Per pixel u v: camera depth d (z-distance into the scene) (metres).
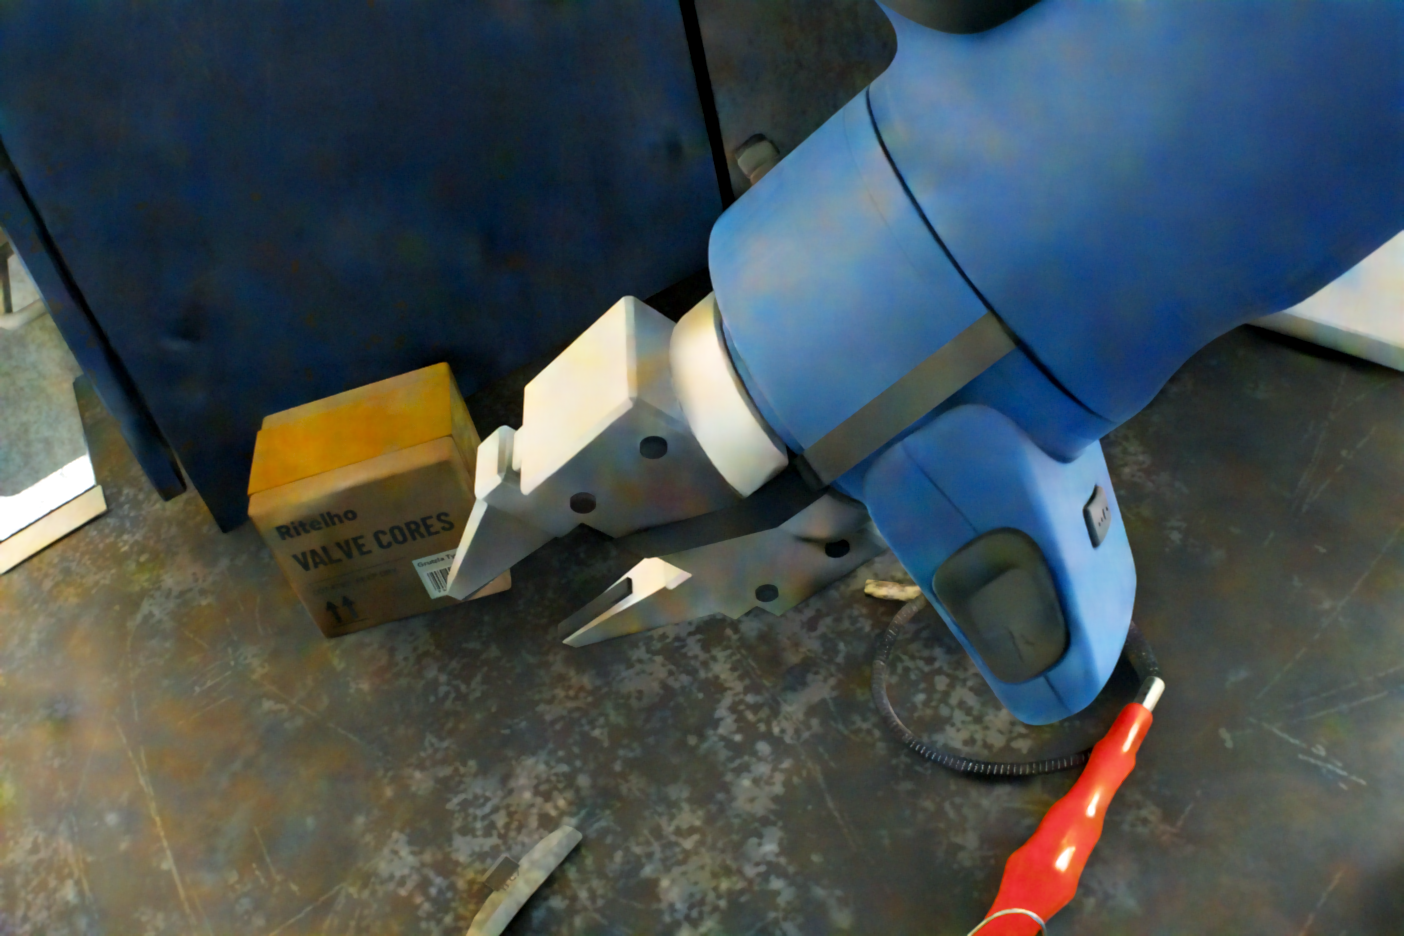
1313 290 0.187
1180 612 0.448
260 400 0.590
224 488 0.601
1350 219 0.168
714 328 0.238
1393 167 0.160
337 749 0.485
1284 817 0.367
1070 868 0.353
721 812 0.425
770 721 0.453
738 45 0.653
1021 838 0.389
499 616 0.529
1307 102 0.156
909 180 0.193
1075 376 0.194
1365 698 0.393
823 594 0.499
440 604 0.536
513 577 0.547
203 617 0.568
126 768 0.497
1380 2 0.146
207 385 0.568
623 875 0.412
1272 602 0.439
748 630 0.492
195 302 0.543
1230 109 0.161
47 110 0.455
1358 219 0.169
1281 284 0.180
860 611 0.487
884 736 0.436
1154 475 0.509
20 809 0.487
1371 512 0.461
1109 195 0.177
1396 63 0.149
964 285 0.190
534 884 0.410
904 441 0.206
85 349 0.521
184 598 0.583
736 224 0.226
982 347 0.190
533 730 0.474
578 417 0.244
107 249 0.503
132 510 0.656
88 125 0.470
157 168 0.499
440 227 0.603
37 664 0.565
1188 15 0.161
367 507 0.491
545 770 0.456
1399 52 0.148
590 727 0.469
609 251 0.674
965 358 0.192
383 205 0.578
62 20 0.440
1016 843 0.388
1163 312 0.188
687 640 0.495
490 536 0.281
